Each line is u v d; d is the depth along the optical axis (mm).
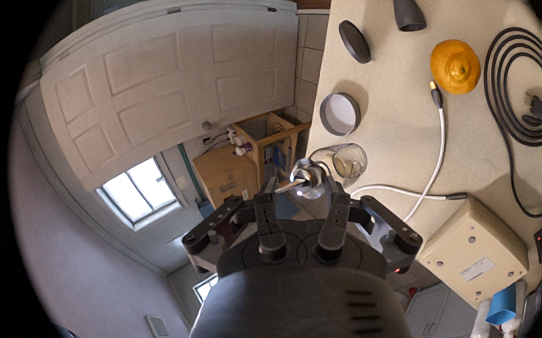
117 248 1039
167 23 570
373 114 269
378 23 182
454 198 192
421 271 1197
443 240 185
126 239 1158
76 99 347
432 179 220
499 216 127
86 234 626
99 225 839
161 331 796
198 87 956
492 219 127
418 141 224
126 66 536
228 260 67
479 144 143
